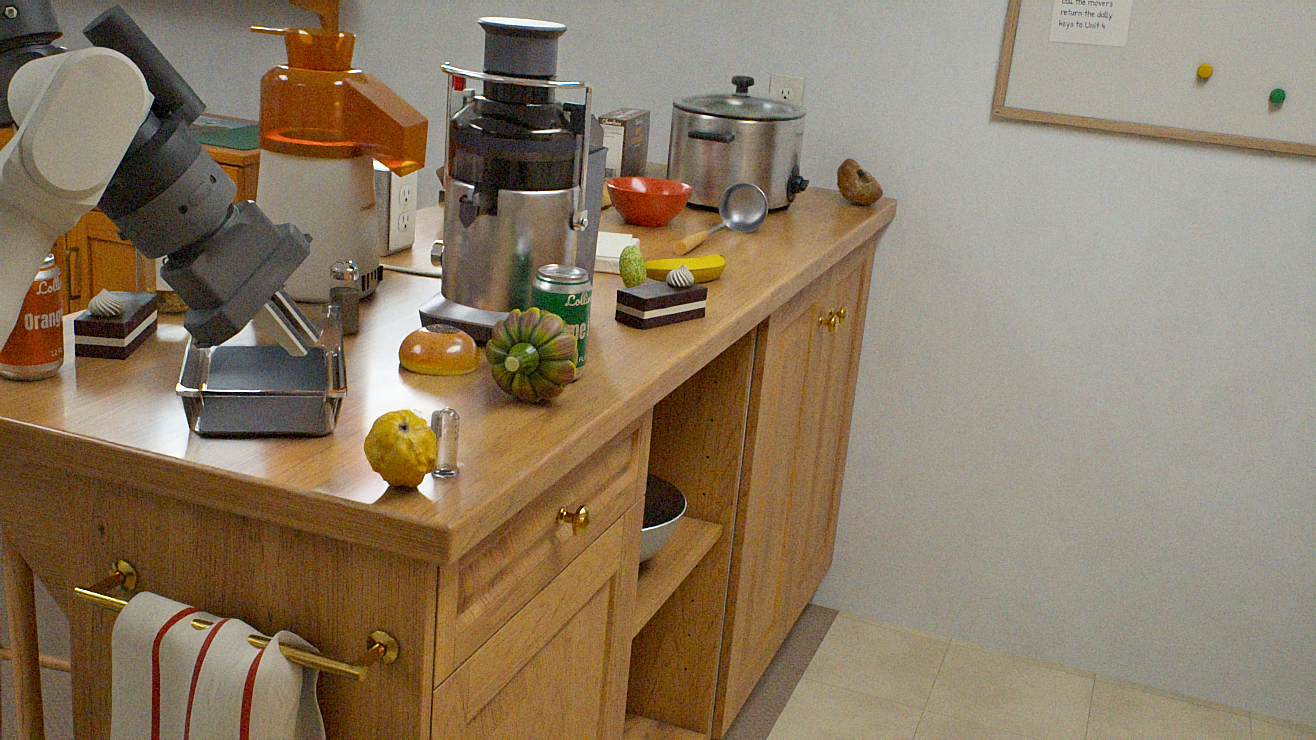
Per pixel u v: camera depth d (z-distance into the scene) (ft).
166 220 3.446
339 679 4.224
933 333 9.655
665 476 7.572
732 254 7.420
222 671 4.019
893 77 9.308
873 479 10.077
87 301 10.350
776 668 9.527
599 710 5.833
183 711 4.134
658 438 7.528
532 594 4.811
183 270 3.529
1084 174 9.052
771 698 9.149
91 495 4.376
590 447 4.789
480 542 4.321
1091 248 9.154
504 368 4.818
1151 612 9.633
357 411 4.662
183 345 5.155
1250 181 8.730
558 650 5.197
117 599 4.214
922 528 10.044
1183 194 8.881
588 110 5.337
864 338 9.832
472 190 5.301
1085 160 9.029
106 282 10.295
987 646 10.105
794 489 8.579
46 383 4.651
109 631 4.497
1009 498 9.769
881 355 9.821
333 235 5.724
